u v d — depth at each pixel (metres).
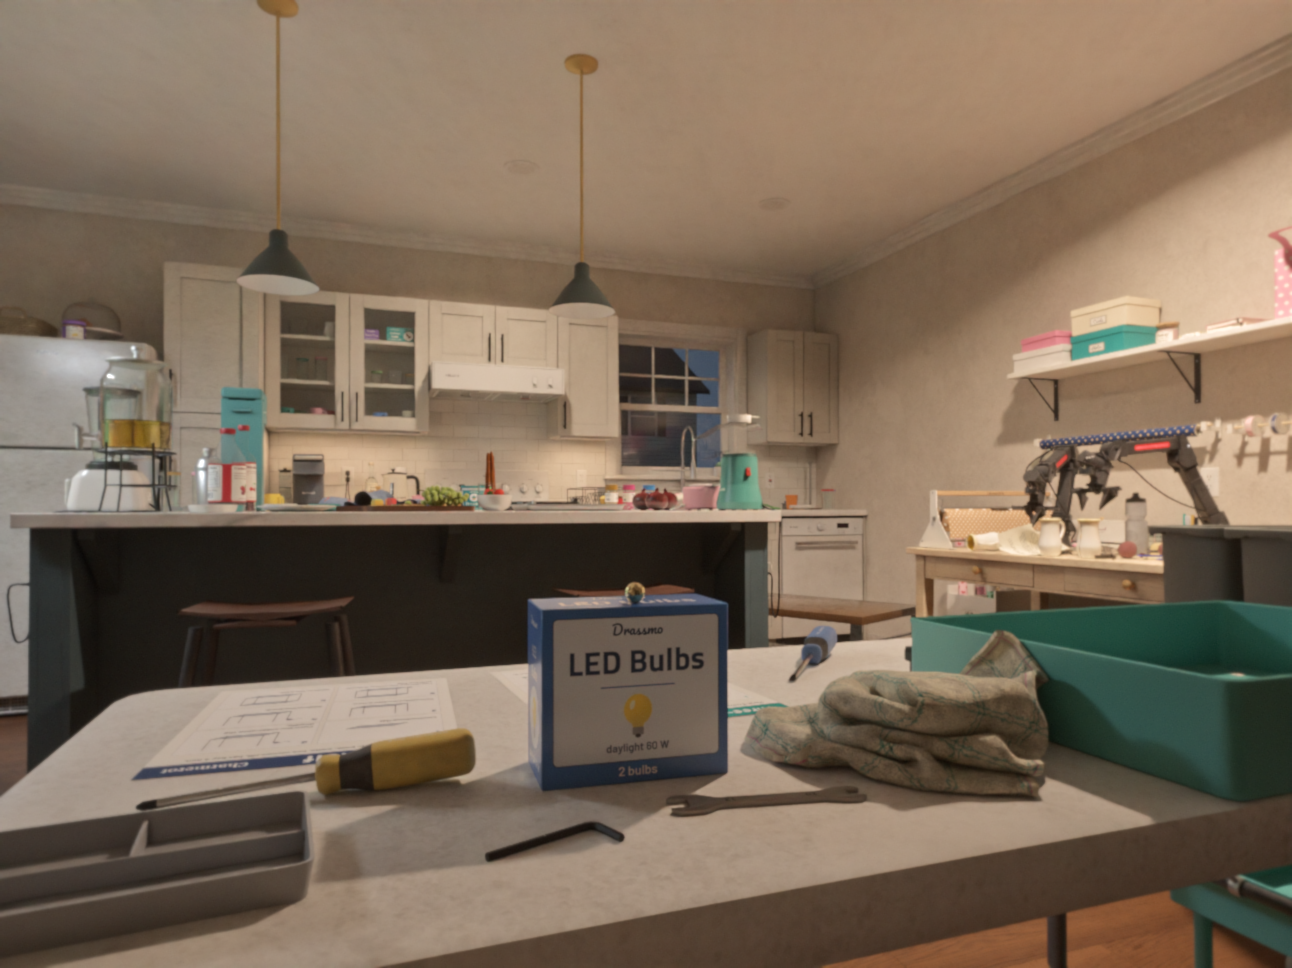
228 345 4.115
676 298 5.628
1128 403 3.609
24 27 2.893
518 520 2.525
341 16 2.817
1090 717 0.601
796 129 3.652
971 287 4.509
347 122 3.580
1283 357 3.022
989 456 4.380
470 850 0.436
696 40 2.960
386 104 3.421
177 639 2.458
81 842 0.434
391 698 0.786
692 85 3.271
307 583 2.583
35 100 3.402
